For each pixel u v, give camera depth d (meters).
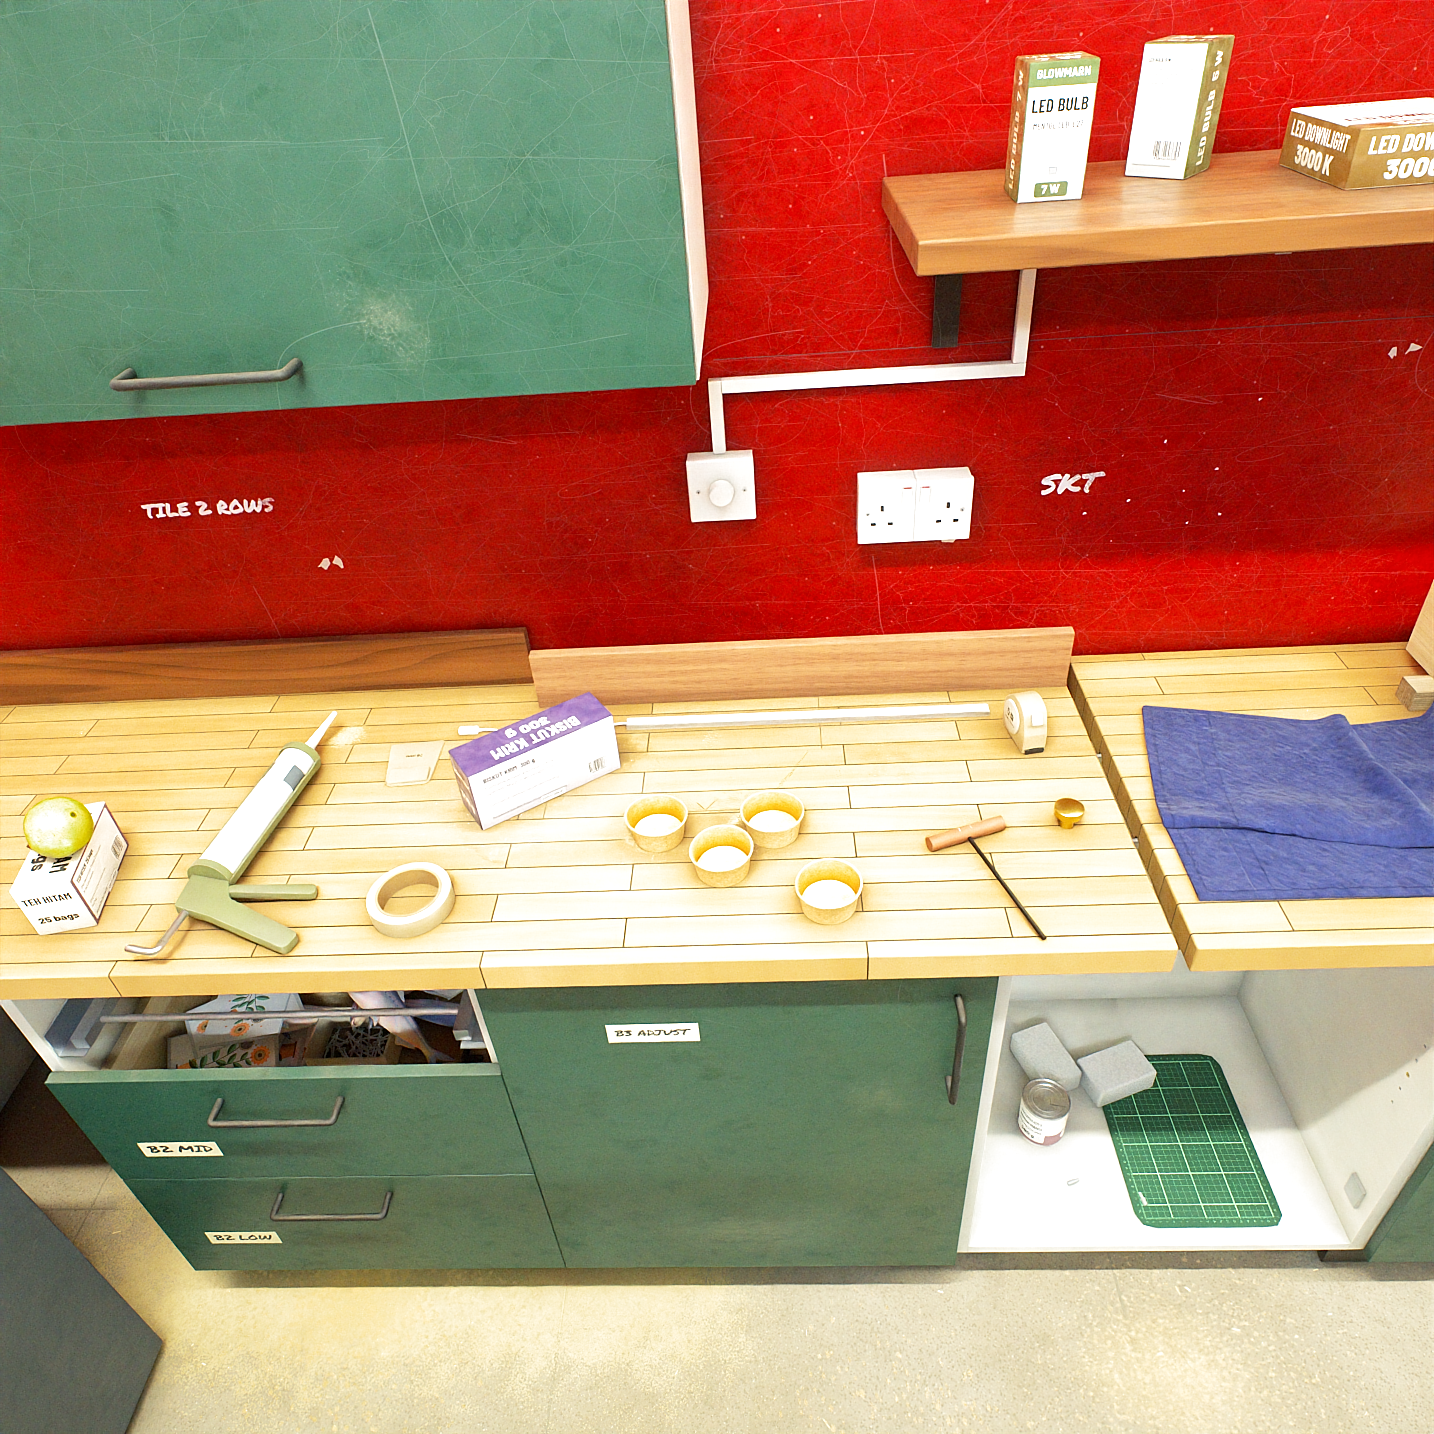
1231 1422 1.488
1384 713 1.344
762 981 1.114
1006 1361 1.571
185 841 1.304
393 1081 1.291
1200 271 1.180
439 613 1.487
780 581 1.441
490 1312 1.679
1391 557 1.396
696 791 1.314
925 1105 1.295
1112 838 1.198
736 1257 1.553
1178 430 1.295
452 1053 1.521
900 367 1.251
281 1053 1.534
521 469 1.348
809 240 1.170
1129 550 1.399
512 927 1.151
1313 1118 1.618
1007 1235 1.566
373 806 1.334
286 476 1.363
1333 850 1.154
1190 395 1.268
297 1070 1.301
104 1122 1.365
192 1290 1.740
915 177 1.112
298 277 0.901
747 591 1.452
